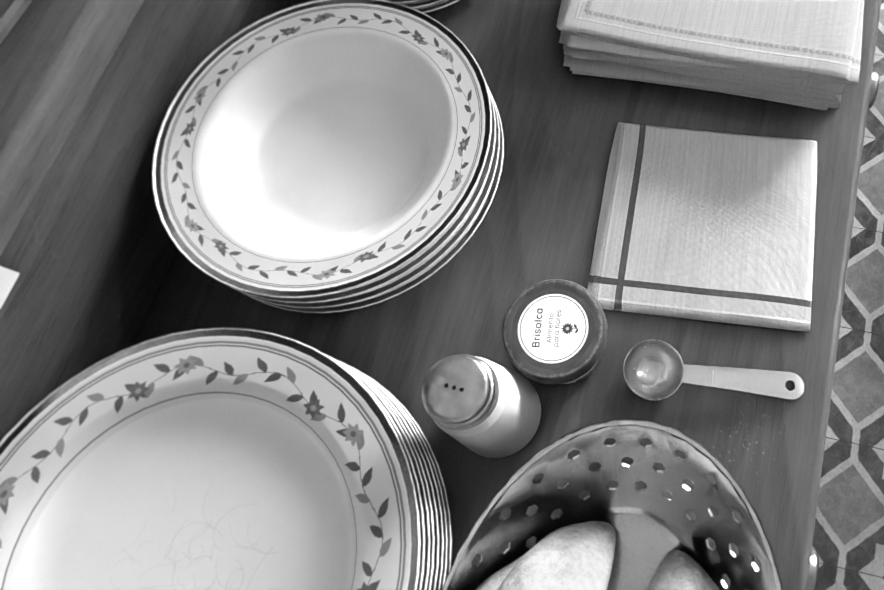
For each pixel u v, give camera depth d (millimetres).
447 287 529
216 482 421
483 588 402
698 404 493
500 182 558
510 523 426
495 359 509
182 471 424
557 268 531
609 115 576
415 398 501
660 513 454
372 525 396
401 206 499
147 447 429
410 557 388
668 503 448
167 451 429
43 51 261
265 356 431
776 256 524
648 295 516
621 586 444
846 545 1188
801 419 487
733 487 412
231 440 430
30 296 436
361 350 514
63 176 443
